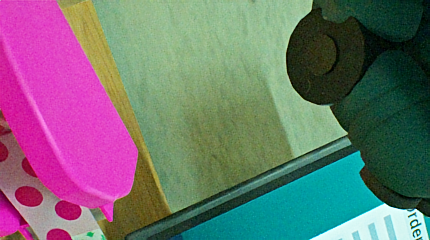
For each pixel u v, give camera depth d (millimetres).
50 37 214
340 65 84
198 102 564
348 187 388
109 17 546
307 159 376
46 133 185
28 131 184
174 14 543
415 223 410
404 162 77
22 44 186
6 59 176
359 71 81
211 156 577
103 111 251
